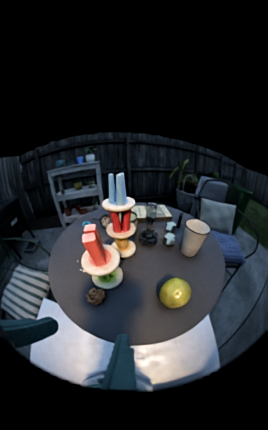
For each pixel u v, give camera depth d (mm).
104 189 2121
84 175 1843
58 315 168
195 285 184
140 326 118
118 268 242
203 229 263
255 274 464
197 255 268
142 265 261
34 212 1831
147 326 117
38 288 274
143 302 168
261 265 496
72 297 164
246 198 870
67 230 401
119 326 118
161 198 2568
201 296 153
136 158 1979
